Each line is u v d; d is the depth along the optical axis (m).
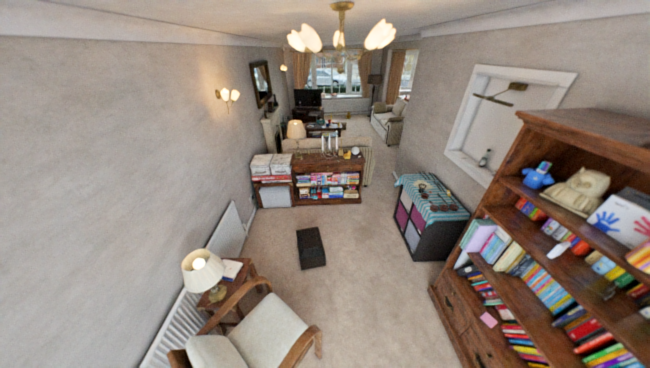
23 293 0.711
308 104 6.779
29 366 0.719
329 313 1.926
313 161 2.864
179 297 1.416
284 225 2.917
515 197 1.312
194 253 1.393
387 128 4.892
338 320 1.873
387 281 2.166
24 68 0.734
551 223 1.116
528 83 1.475
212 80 2.051
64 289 0.824
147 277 1.213
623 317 0.788
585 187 0.892
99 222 0.962
